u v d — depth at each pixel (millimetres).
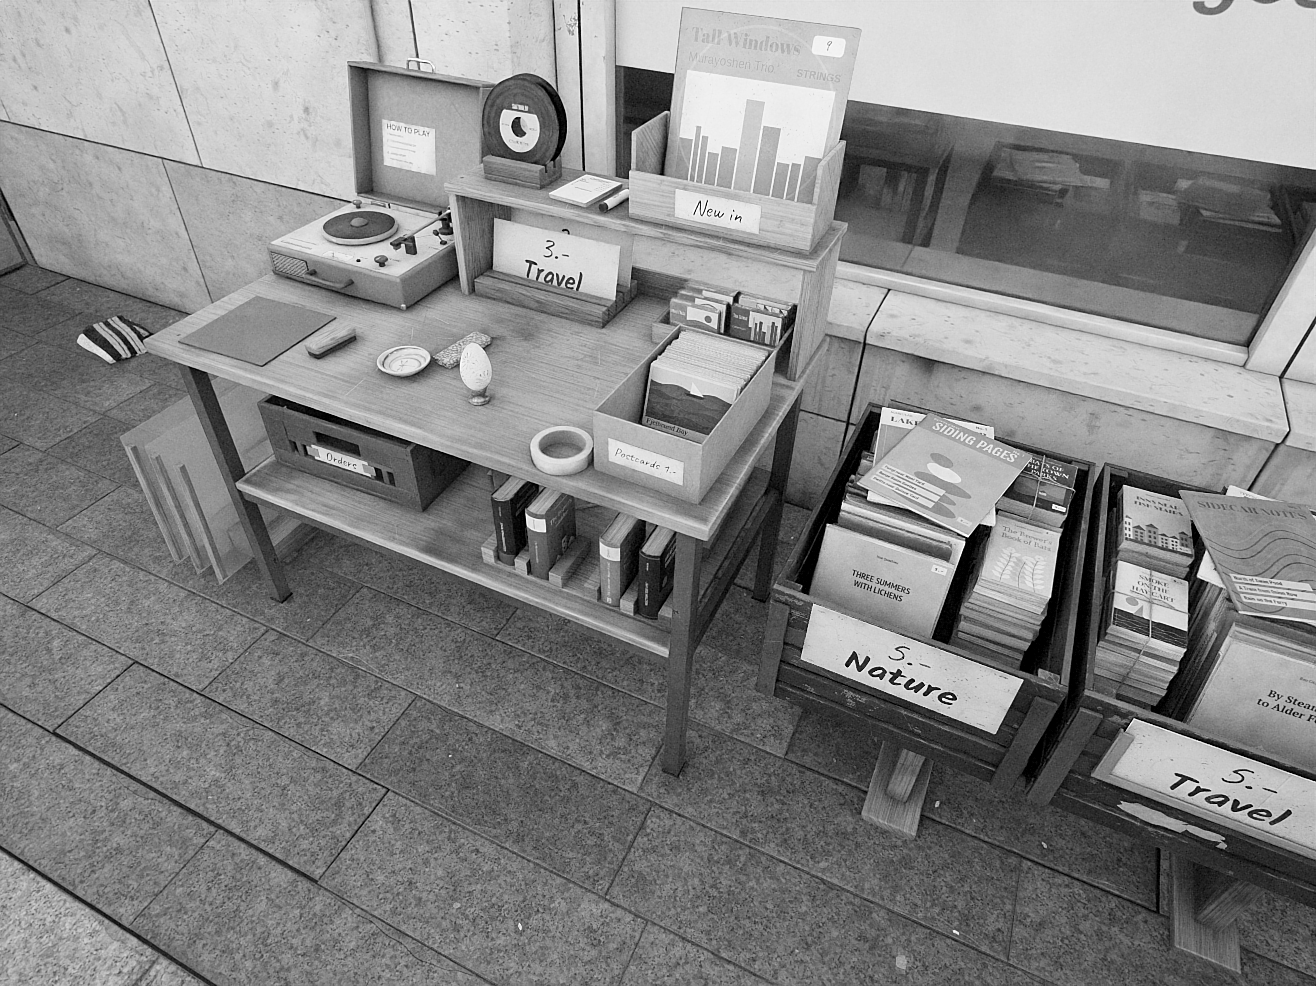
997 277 2240
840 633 1280
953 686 1239
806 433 2281
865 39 1891
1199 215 2613
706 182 1540
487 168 1646
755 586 2132
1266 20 1580
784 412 1500
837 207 2591
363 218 1855
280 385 1511
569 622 1615
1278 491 1825
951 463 1461
